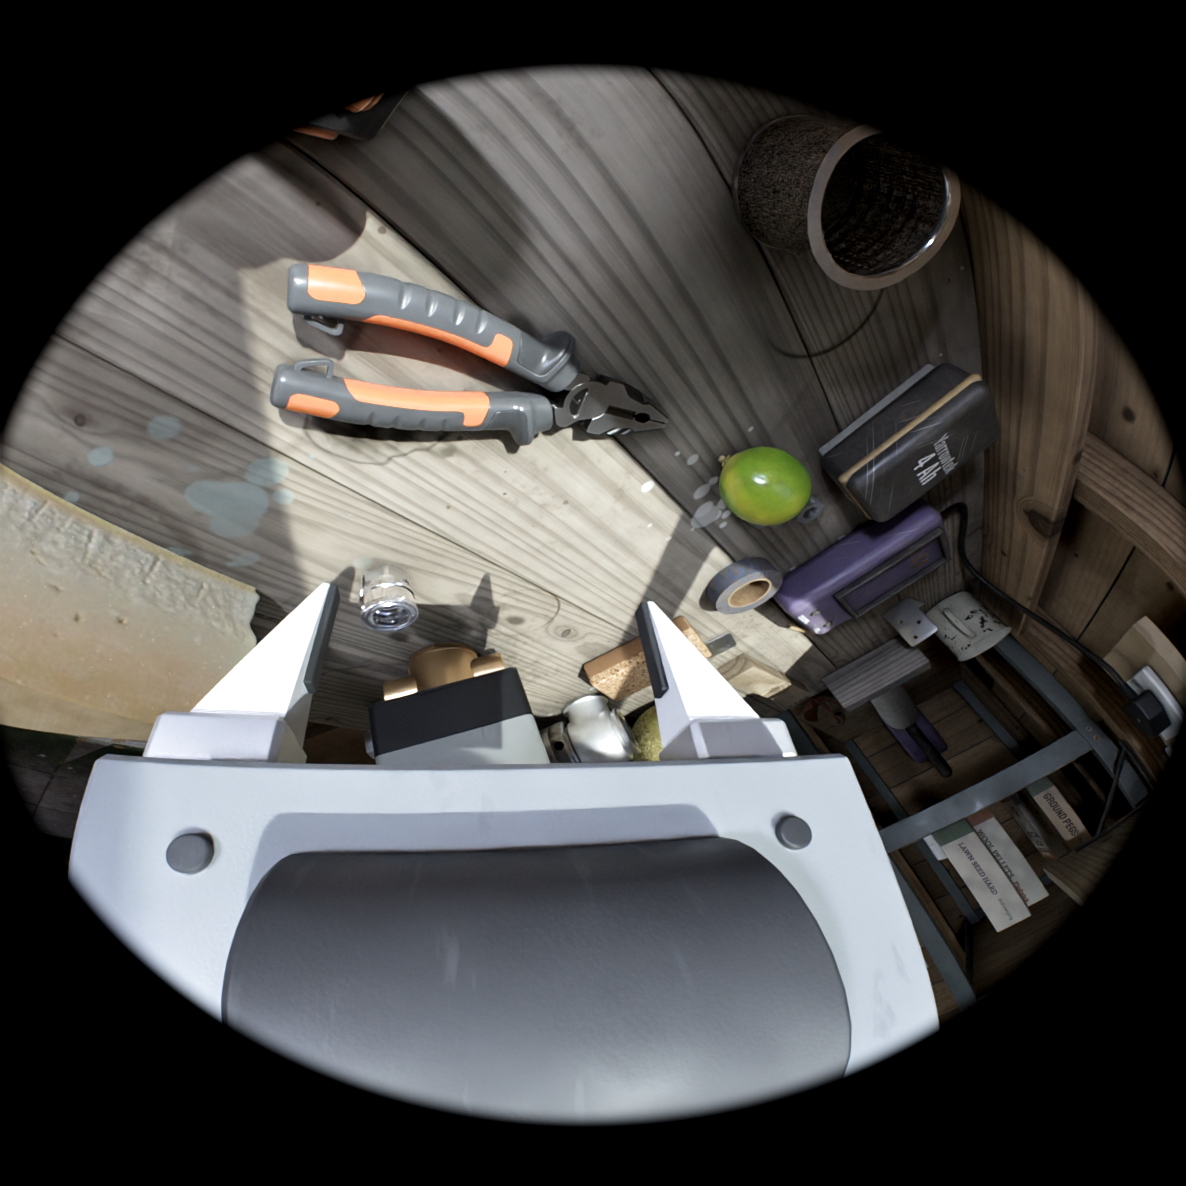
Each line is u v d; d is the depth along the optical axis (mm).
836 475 339
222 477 237
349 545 297
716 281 237
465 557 334
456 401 227
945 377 304
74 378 176
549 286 217
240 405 213
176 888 59
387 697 378
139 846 61
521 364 220
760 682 638
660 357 263
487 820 75
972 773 1402
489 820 75
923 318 289
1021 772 691
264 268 175
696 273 231
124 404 193
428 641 393
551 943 51
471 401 230
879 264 202
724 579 438
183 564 259
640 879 61
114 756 69
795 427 334
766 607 527
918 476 335
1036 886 775
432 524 304
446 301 191
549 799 80
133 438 206
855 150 194
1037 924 856
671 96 165
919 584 613
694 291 238
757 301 252
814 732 1665
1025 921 934
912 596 636
